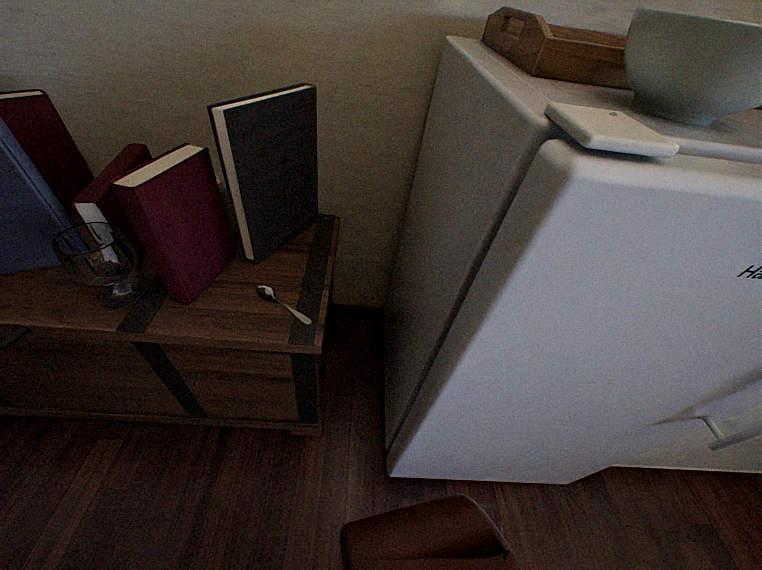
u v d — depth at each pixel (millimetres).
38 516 674
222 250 591
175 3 540
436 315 454
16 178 463
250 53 590
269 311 556
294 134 562
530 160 258
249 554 670
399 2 536
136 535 671
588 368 375
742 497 867
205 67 607
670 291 277
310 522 720
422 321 534
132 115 671
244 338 512
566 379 396
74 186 654
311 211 719
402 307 741
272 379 630
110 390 676
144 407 739
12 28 568
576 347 343
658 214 221
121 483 731
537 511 787
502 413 475
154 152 728
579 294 281
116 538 664
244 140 475
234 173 498
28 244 529
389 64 600
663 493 851
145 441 797
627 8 538
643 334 324
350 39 573
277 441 832
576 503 810
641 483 862
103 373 621
